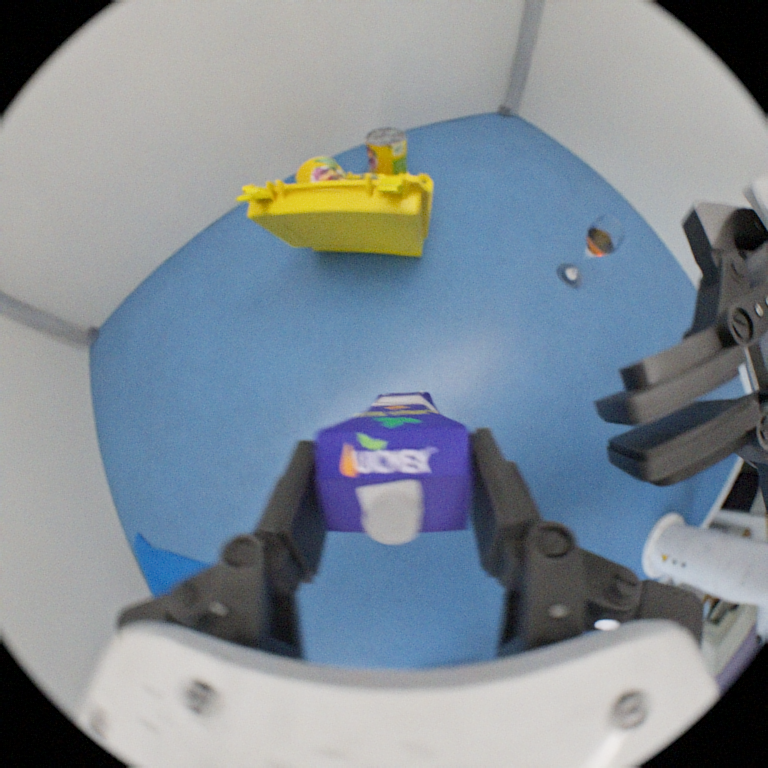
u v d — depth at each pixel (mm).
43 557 150
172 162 312
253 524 347
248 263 449
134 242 390
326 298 415
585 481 321
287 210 236
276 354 401
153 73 146
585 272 393
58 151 128
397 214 229
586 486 319
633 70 166
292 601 57
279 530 58
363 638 294
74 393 376
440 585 309
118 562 295
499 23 243
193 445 381
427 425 77
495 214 431
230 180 428
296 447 86
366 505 75
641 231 407
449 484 73
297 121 384
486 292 396
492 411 357
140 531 352
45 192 157
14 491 151
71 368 386
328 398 380
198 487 365
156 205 363
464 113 513
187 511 357
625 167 371
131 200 314
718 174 168
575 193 438
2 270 159
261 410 384
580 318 375
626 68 174
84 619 152
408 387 374
